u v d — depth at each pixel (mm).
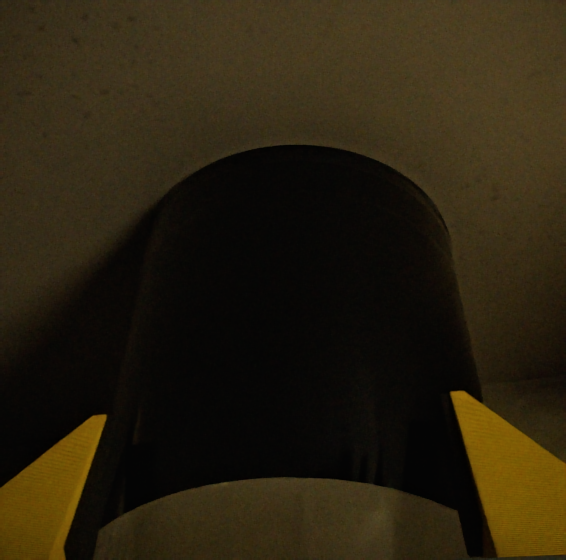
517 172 215
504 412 263
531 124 206
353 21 189
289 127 207
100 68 197
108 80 199
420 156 212
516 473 139
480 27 190
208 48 193
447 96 201
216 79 198
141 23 190
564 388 264
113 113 205
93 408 278
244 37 192
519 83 199
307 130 207
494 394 267
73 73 198
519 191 219
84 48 194
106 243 232
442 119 205
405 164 214
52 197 221
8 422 283
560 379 266
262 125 206
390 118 205
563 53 194
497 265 236
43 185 219
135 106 203
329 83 199
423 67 196
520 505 132
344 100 202
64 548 136
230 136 209
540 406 262
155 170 215
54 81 199
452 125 206
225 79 198
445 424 154
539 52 194
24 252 234
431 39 192
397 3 186
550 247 231
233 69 197
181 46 193
